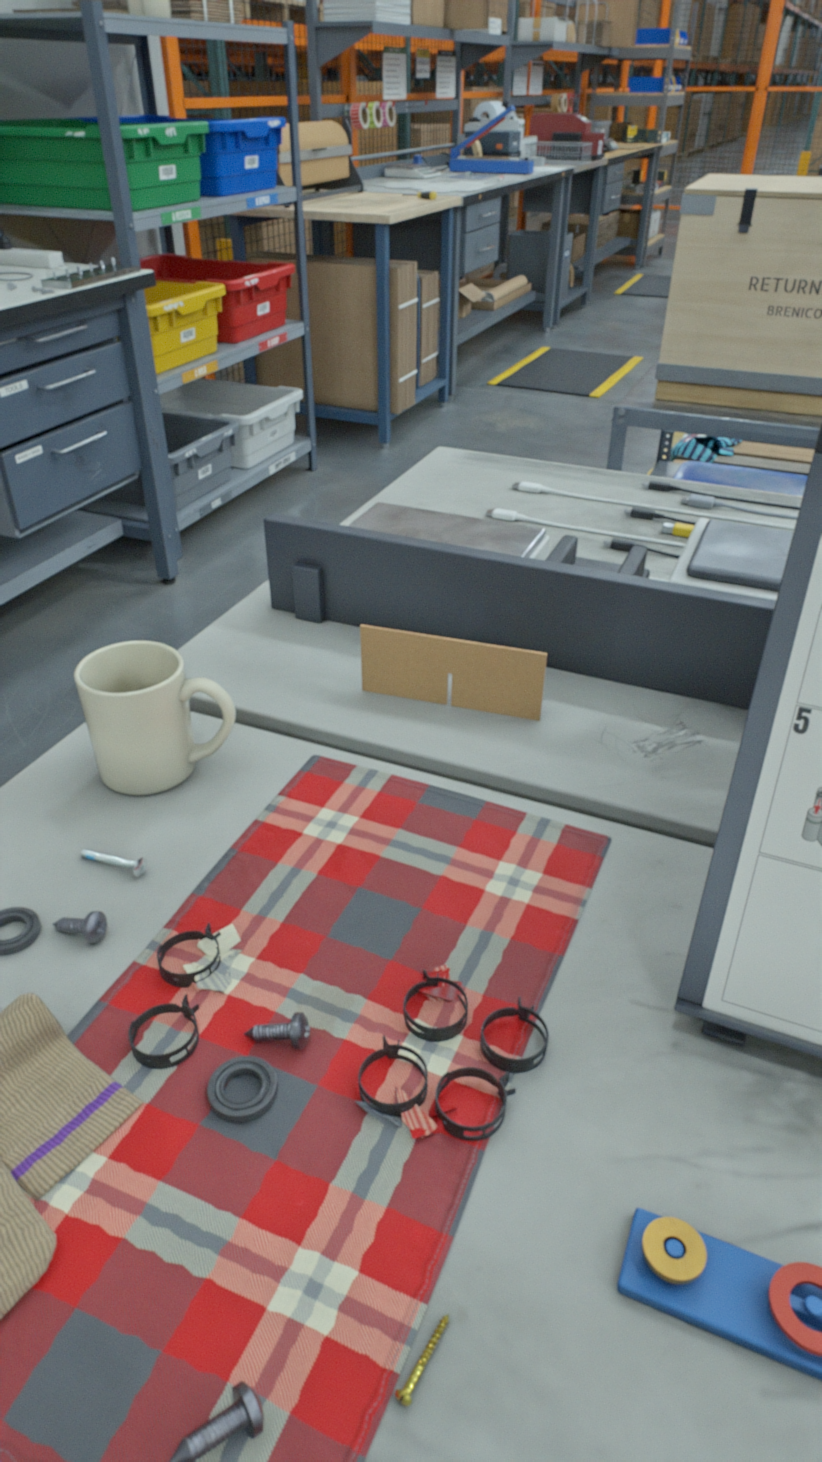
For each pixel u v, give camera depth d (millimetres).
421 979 577
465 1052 534
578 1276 435
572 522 1181
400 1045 523
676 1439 384
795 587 536
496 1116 500
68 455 2486
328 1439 382
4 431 2273
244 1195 466
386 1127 495
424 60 5042
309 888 643
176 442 3433
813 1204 463
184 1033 544
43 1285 431
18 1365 404
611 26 6986
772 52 9783
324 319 3945
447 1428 386
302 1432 384
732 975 538
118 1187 469
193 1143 488
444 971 575
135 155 2560
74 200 2689
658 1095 513
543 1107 507
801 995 526
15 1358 407
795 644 534
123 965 588
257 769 755
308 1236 449
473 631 899
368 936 606
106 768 716
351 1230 451
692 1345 412
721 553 831
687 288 2310
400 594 910
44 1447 380
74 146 2588
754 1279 427
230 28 2785
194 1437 367
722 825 544
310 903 631
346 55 4567
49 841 683
